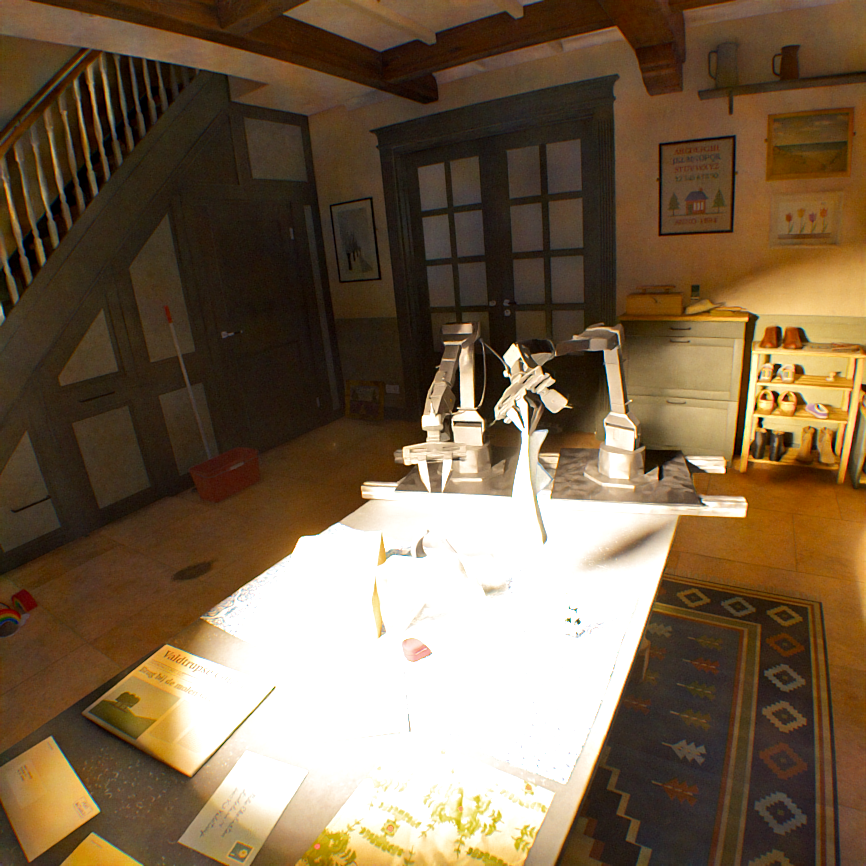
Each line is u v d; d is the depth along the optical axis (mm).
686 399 3317
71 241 2924
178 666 945
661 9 2158
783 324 3120
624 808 1340
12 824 633
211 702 856
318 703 849
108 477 3307
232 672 925
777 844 1169
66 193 3710
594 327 1313
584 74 3207
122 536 3187
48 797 680
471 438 1584
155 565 2823
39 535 2950
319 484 3715
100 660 2091
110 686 909
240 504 3507
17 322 2727
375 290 4658
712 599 2135
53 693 1904
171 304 3566
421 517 1457
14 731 1712
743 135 2880
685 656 1853
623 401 1388
